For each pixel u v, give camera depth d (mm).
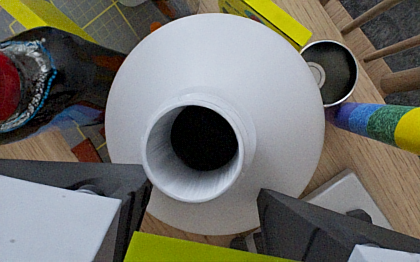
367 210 283
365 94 290
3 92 139
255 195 116
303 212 81
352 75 244
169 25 124
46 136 320
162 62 115
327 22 286
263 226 103
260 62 113
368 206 283
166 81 110
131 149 119
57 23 236
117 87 125
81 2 300
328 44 243
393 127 156
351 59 240
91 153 310
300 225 74
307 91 119
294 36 195
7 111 146
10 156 326
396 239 69
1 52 147
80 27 303
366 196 282
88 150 310
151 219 319
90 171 75
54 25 221
